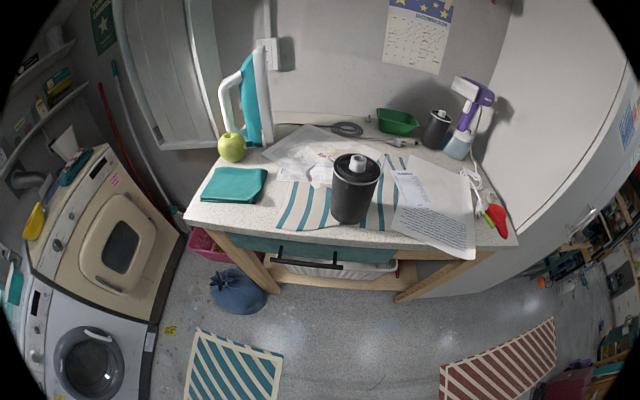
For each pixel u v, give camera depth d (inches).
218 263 45.86
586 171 5.49
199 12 11.22
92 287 14.55
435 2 11.02
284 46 18.79
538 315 32.12
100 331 12.73
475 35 12.69
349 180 10.80
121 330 18.83
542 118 9.80
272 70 21.63
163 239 37.61
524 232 14.04
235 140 16.93
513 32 8.74
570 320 24.13
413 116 23.40
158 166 37.84
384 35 16.54
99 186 17.76
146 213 31.51
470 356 30.44
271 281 34.51
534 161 12.14
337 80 22.58
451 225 14.84
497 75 15.21
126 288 22.59
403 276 38.54
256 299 34.96
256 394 26.48
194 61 15.48
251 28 16.30
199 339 32.48
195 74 17.71
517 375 21.43
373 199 16.35
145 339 25.15
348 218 13.38
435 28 14.02
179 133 25.46
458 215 15.65
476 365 28.20
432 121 19.73
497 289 41.50
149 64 14.40
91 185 15.79
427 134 21.31
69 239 10.89
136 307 25.33
